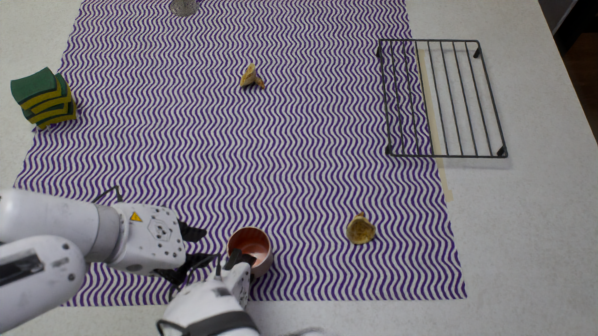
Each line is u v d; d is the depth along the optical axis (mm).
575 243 832
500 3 1163
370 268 808
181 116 982
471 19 1133
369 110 988
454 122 972
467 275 802
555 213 862
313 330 262
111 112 988
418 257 818
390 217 859
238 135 956
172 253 597
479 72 1044
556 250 825
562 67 1051
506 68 1050
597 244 831
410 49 1080
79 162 923
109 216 536
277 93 1013
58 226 479
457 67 1019
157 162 923
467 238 837
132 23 1129
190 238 697
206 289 431
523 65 1054
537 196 881
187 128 966
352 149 937
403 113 984
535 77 1035
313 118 978
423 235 840
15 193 460
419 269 807
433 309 772
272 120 975
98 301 781
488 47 1084
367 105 995
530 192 885
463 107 992
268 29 1117
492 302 778
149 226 593
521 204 872
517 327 757
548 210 866
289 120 975
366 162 921
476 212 864
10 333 755
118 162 923
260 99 1005
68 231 488
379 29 1115
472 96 1008
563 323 760
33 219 458
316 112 986
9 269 373
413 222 853
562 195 882
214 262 815
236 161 923
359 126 966
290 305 777
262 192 887
